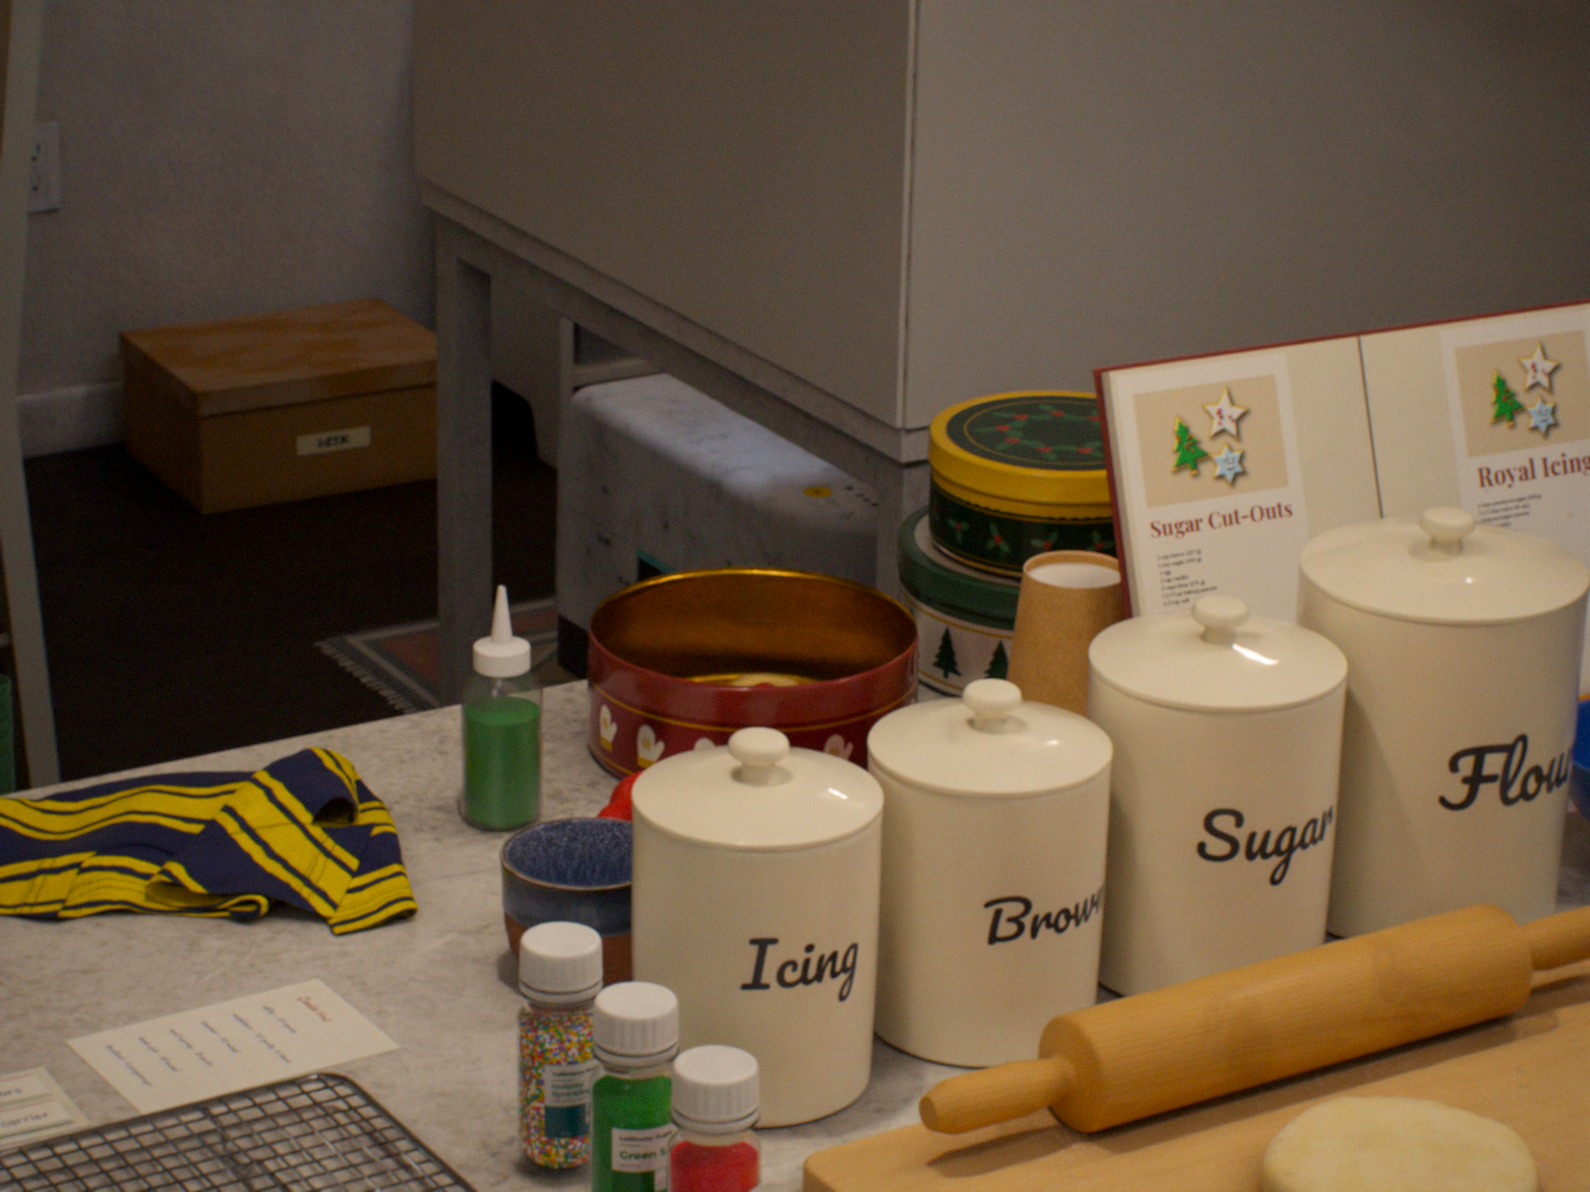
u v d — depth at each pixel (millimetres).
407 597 5343
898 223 3424
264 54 5795
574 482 4901
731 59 3602
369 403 5661
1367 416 2518
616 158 3797
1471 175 3700
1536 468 2560
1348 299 3672
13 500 4607
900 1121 2136
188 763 2525
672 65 3687
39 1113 2121
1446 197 3693
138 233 5783
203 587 5361
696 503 4678
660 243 3755
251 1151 2095
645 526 4780
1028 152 3453
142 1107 2133
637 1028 1980
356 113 5892
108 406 5826
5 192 4494
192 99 5762
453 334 4162
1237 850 2215
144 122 5738
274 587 5365
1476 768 2280
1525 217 3747
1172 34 3490
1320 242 3637
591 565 4898
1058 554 2544
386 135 5925
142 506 5624
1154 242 3546
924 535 2676
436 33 4052
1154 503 2452
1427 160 3670
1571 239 3782
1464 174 3696
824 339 3549
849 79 3451
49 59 5643
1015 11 3404
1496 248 3740
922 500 3525
